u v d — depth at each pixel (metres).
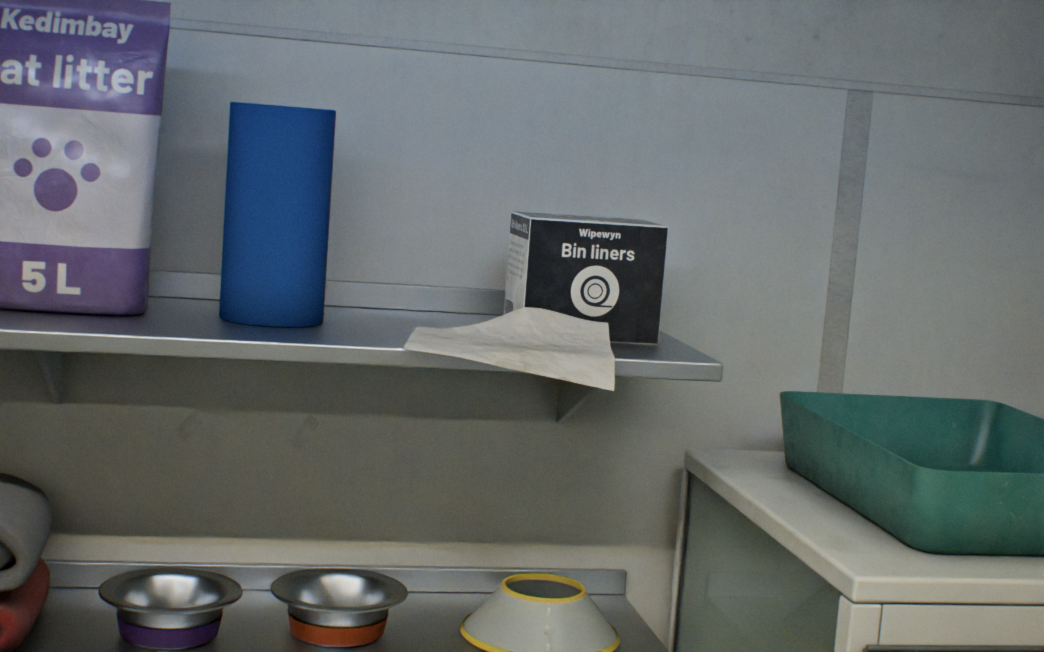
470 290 1.802
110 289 1.546
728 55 1.840
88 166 1.530
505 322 1.629
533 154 1.806
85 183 1.529
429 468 1.832
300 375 1.785
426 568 1.839
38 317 1.508
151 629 1.567
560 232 1.626
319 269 1.594
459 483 1.843
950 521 1.438
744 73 1.844
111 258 1.542
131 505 1.765
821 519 1.551
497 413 1.841
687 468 1.839
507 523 1.862
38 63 1.524
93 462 1.749
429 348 1.505
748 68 1.847
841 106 1.877
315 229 1.579
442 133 1.780
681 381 1.884
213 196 1.736
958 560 1.436
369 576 1.721
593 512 1.883
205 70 1.715
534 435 1.854
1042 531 1.462
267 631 1.661
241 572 1.792
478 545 1.859
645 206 1.843
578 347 1.591
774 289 1.892
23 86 1.518
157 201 1.724
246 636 1.641
